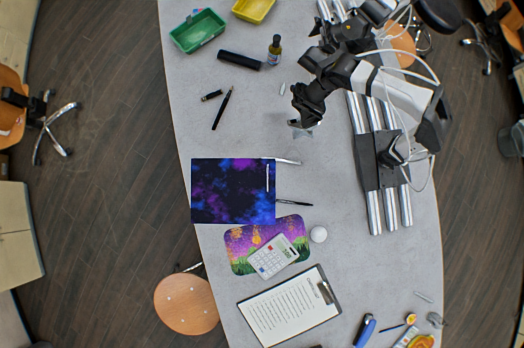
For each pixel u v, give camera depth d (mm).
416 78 1775
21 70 1630
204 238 933
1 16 1192
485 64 1791
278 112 950
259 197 938
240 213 936
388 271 929
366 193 929
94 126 1754
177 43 907
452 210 1736
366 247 933
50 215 1728
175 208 1734
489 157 1754
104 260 1717
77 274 1711
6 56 1387
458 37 1799
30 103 1152
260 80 955
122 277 1713
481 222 1732
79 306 1700
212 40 961
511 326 1683
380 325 920
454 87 1776
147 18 1789
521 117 1738
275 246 913
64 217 1728
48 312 1693
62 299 1701
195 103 951
